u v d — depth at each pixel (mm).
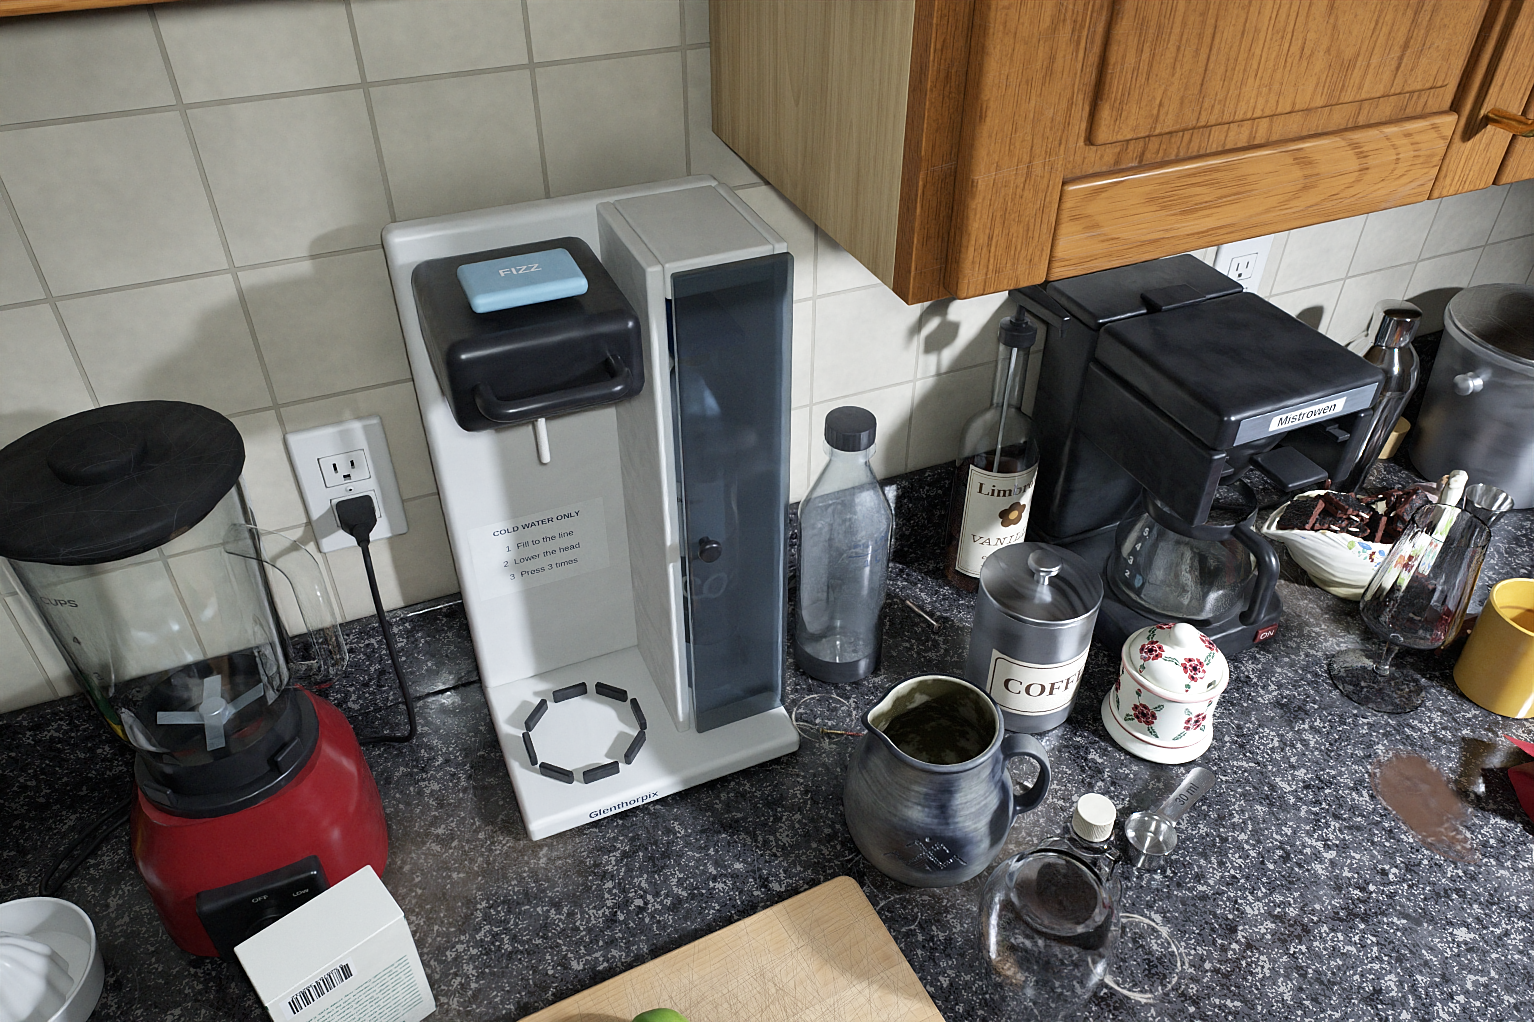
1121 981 794
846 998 767
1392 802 917
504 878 858
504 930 823
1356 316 1264
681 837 888
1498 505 1116
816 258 922
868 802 814
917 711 869
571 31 740
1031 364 1095
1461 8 622
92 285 710
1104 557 1098
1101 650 1055
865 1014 758
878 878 860
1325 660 1047
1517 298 1202
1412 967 804
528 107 757
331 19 679
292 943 687
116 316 726
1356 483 1232
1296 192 649
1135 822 884
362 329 799
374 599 838
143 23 642
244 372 782
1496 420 1173
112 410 681
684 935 821
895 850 807
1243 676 1030
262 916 756
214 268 734
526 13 723
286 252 747
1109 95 558
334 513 868
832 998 767
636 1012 758
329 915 702
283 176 719
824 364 989
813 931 807
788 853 877
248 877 757
